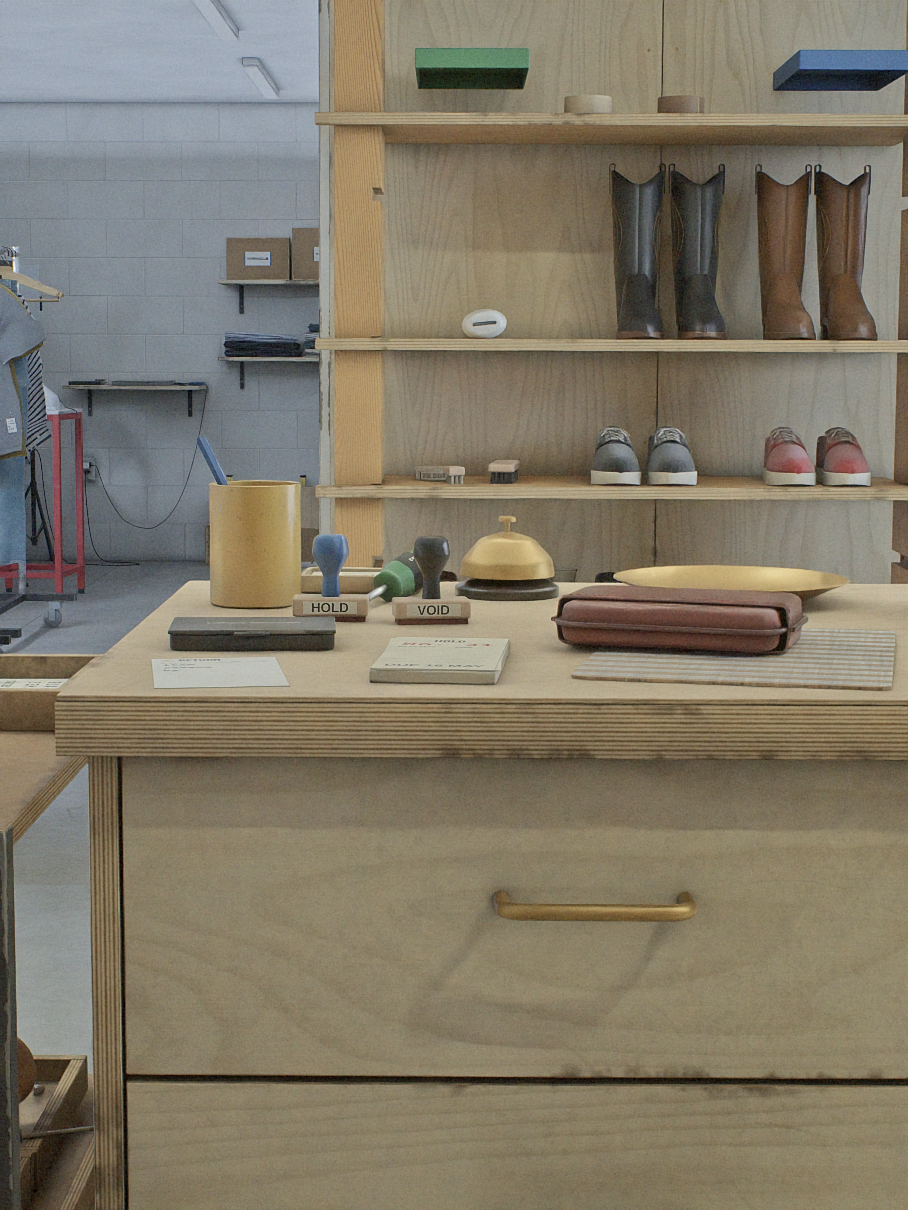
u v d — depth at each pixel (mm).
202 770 1258
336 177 4011
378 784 1258
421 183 4365
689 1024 1274
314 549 1569
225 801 1260
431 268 4385
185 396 11424
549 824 1261
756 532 4445
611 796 1258
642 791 1258
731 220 4369
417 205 4370
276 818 1261
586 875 1264
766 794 1257
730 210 4367
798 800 1258
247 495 1633
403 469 4435
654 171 4359
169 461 11466
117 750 1237
